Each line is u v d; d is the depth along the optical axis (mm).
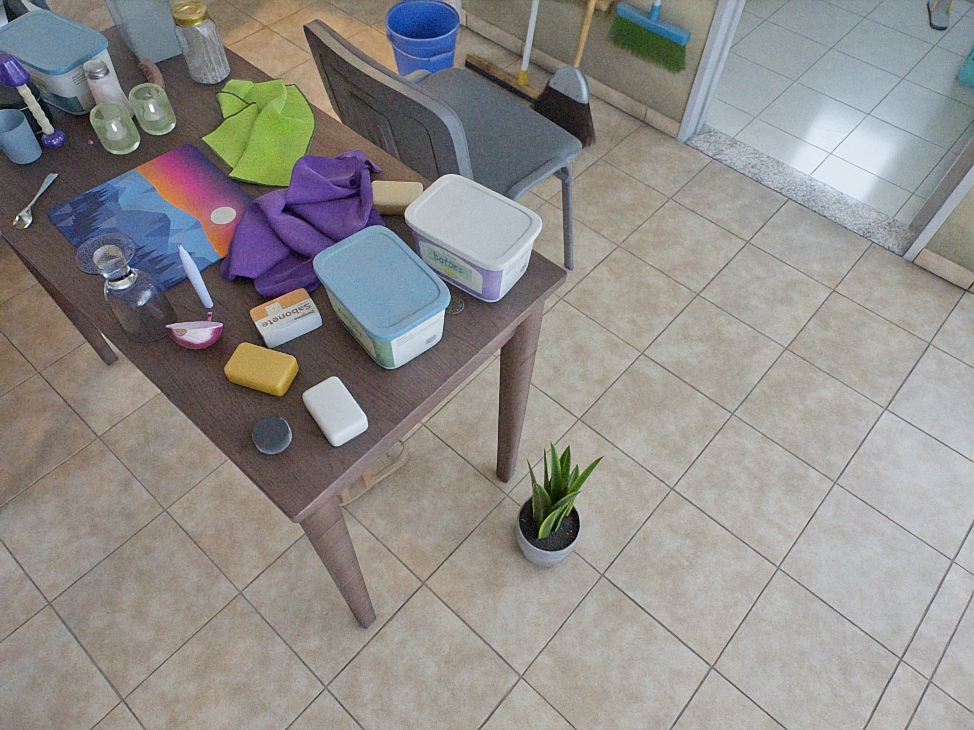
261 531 1700
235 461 950
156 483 1765
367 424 974
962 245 2099
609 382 1960
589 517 1736
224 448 960
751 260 2228
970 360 2026
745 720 1492
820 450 1854
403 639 1567
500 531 1711
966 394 1961
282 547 1679
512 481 1786
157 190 1233
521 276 1144
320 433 975
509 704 1499
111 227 1181
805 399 1941
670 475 1804
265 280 1125
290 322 1041
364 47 2836
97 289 1111
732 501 1767
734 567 1674
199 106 1371
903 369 2004
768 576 1663
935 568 1684
